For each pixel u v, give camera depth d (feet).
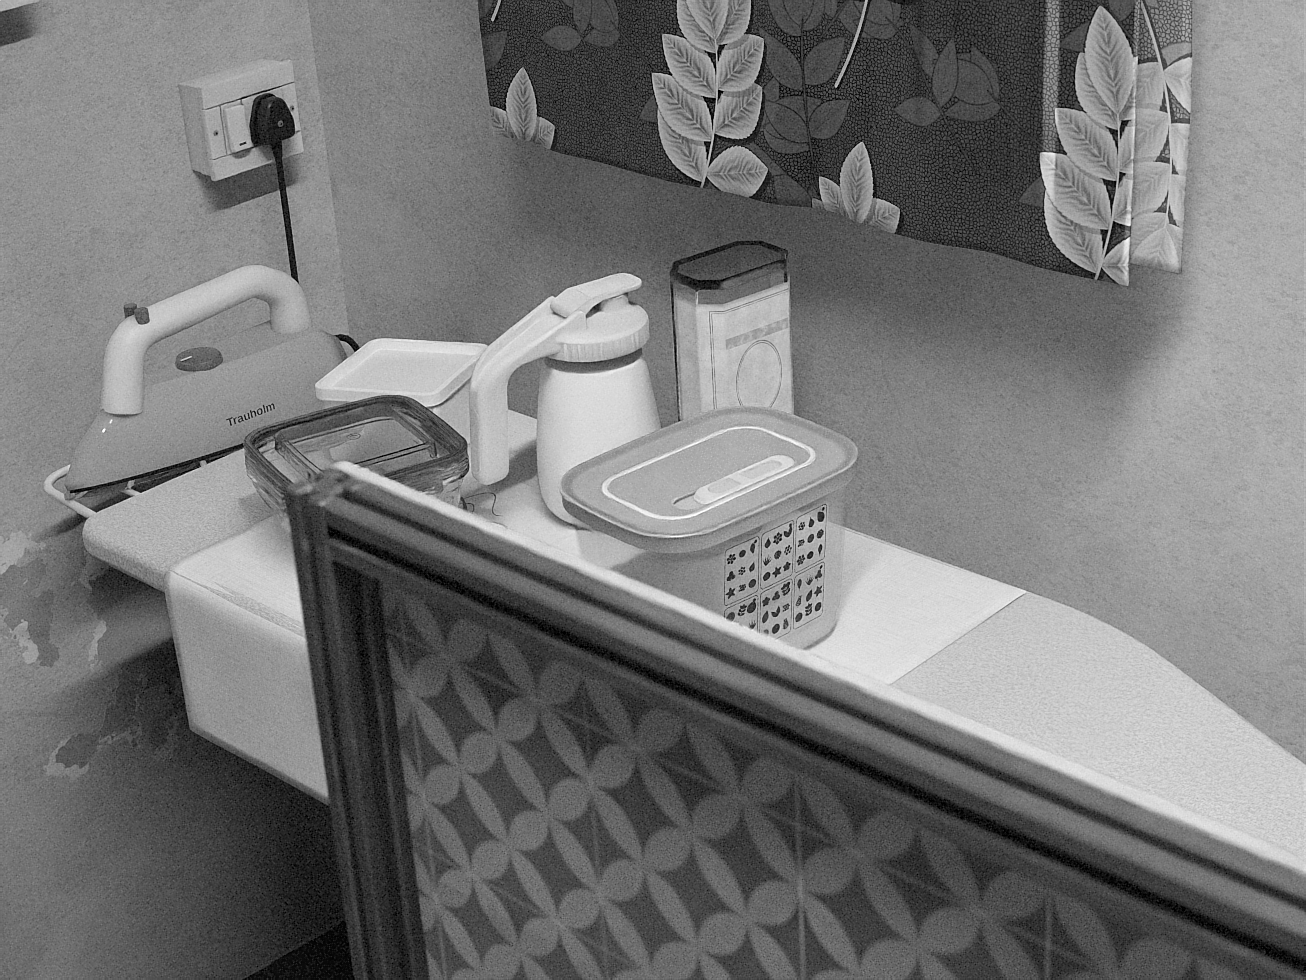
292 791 8.029
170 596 5.955
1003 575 6.033
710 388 5.581
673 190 6.355
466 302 7.167
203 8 6.883
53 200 6.675
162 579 5.969
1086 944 1.927
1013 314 5.691
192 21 6.867
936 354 5.912
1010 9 4.905
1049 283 5.580
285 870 8.107
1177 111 4.884
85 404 6.949
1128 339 5.479
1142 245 5.064
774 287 5.567
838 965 2.171
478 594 2.278
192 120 6.903
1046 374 5.689
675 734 2.219
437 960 2.698
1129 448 5.596
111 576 7.192
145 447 6.517
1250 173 5.087
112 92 6.726
